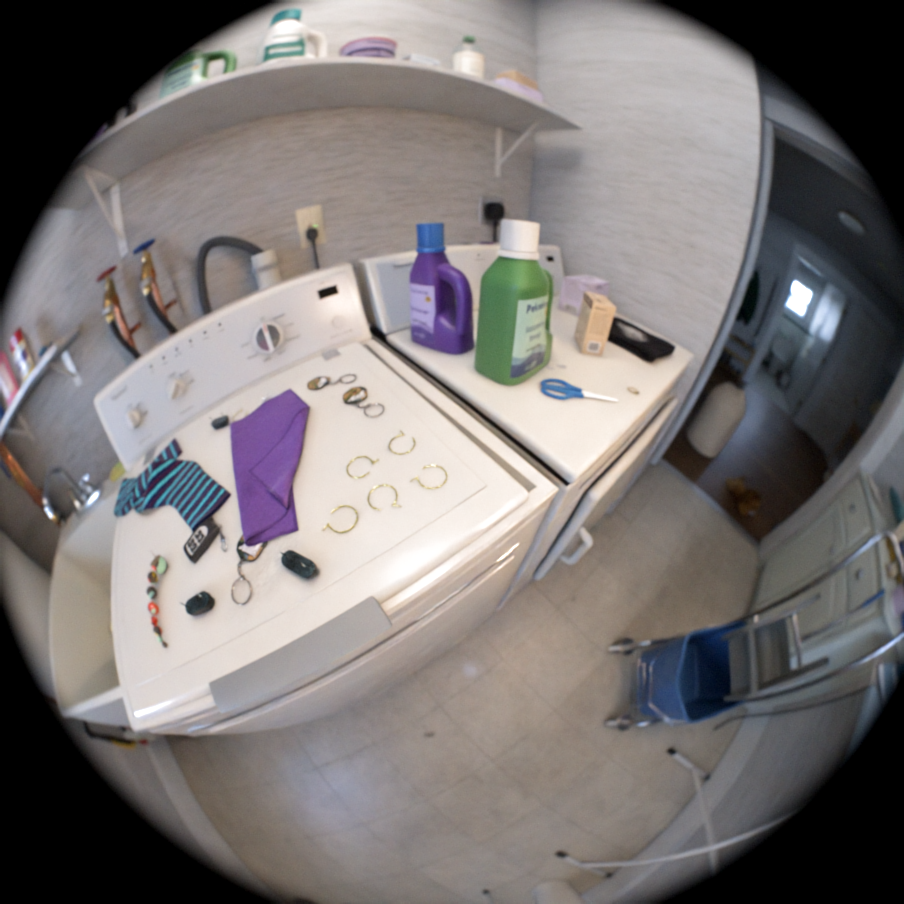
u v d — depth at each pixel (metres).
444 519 0.279
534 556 0.545
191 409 0.387
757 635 0.440
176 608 0.169
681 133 0.260
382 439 0.352
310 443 0.346
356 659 0.255
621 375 0.508
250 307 0.403
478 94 0.298
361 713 0.699
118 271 0.186
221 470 0.308
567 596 1.049
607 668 0.818
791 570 0.632
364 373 0.463
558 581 1.097
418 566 0.244
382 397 0.413
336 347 0.552
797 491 1.333
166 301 0.346
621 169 0.494
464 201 0.698
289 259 0.525
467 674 0.841
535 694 0.777
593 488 0.468
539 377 0.482
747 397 2.305
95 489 0.285
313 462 0.324
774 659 0.337
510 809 0.427
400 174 0.528
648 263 0.647
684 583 1.025
